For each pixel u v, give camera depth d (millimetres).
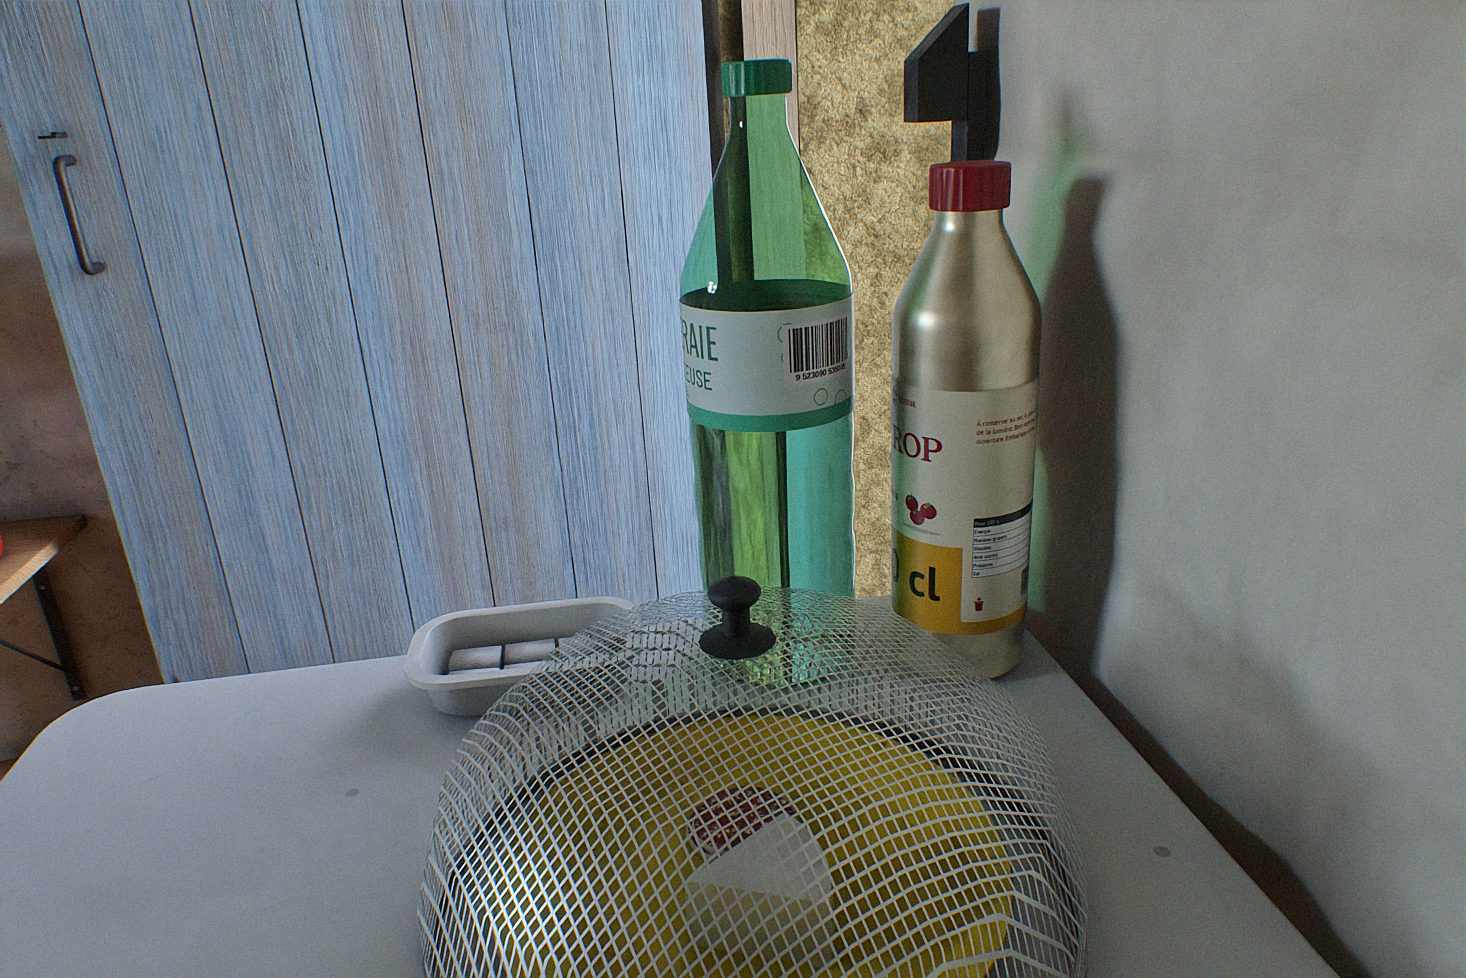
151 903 421
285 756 515
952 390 484
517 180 1443
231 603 1597
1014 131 576
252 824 466
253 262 1425
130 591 1744
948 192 471
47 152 1337
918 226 1612
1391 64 317
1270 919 381
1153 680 493
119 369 1446
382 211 1429
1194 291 430
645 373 1570
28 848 458
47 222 1366
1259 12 362
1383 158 320
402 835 453
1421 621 321
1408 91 309
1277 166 373
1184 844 421
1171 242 440
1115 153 485
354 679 582
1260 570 399
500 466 1585
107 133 1341
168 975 385
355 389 1509
